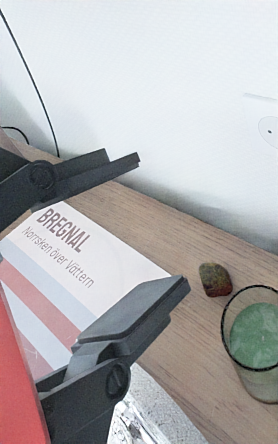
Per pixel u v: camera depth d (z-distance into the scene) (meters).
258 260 0.563
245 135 0.488
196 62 0.452
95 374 0.133
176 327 0.518
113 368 0.140
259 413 0.435
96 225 0.665
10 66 0.764
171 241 0.617
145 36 0.474
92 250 0.628
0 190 0.128
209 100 0.484
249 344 0.435
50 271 0.617
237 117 0.474
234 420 0.435
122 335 0.145
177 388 0.468
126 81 0.566
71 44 0.585
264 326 0.445
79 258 0.623
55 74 0.680
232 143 0.516
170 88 0.515
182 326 0.517
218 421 0.438
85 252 0.629
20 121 0.946
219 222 0.693
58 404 0.122
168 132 0.592
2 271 0.637
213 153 0.558
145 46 0.487
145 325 0.150
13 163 0.140
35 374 0.509
